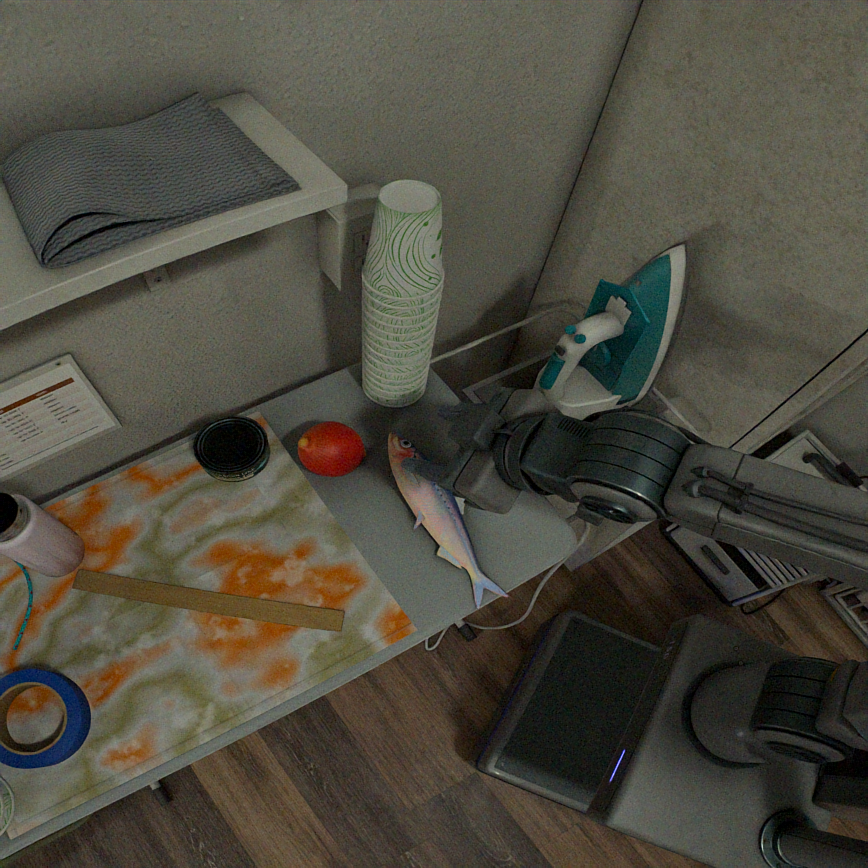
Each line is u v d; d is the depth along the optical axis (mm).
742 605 1639
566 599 1618
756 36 501
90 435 728
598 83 660
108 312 586
